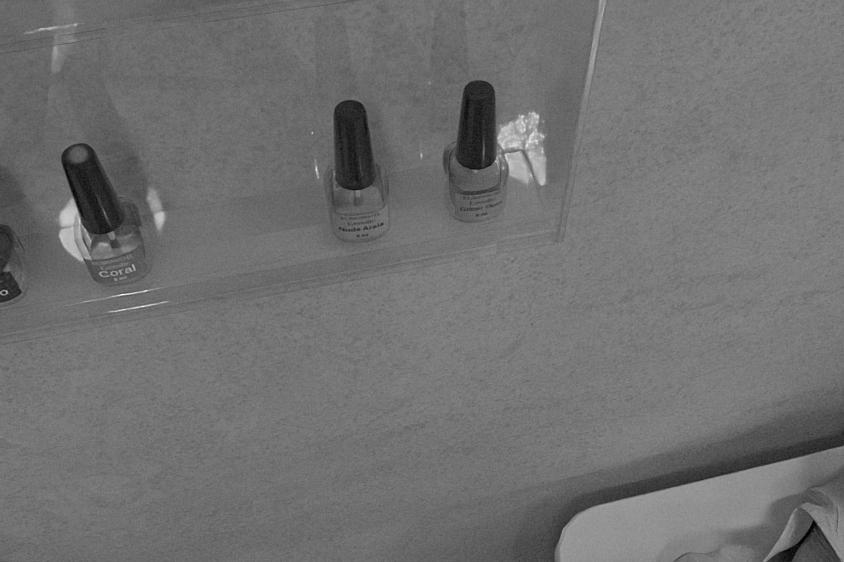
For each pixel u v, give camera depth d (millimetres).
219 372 574
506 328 614
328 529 808
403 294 555
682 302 643
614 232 557
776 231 600
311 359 587
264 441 657
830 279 668
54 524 682
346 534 827
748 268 628
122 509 688
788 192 568
